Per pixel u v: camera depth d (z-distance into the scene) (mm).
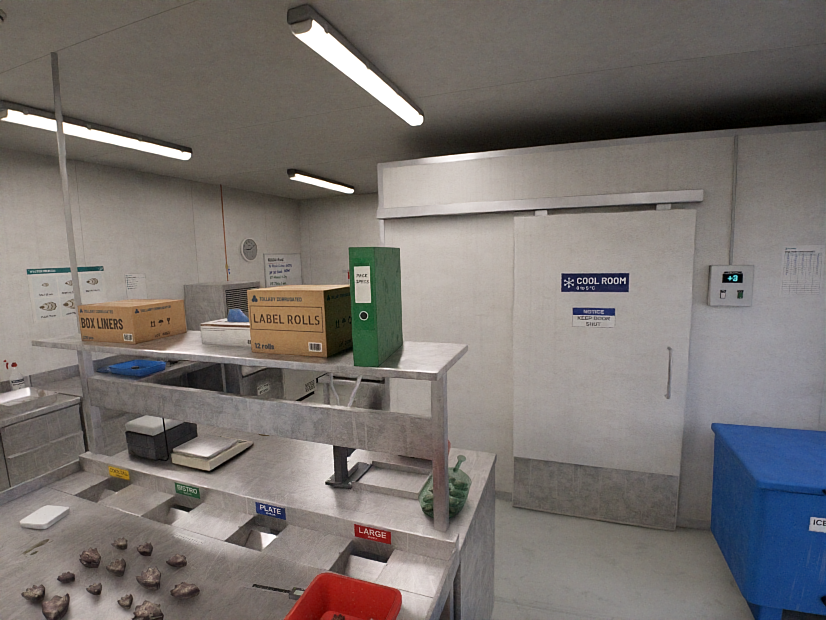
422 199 3057
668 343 2549
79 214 3473
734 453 2106
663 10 1509
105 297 3696
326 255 6354
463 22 1592
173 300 1709
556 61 1940
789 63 1931
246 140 3111
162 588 1169
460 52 1838
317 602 1062
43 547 1335
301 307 1266
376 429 1341
